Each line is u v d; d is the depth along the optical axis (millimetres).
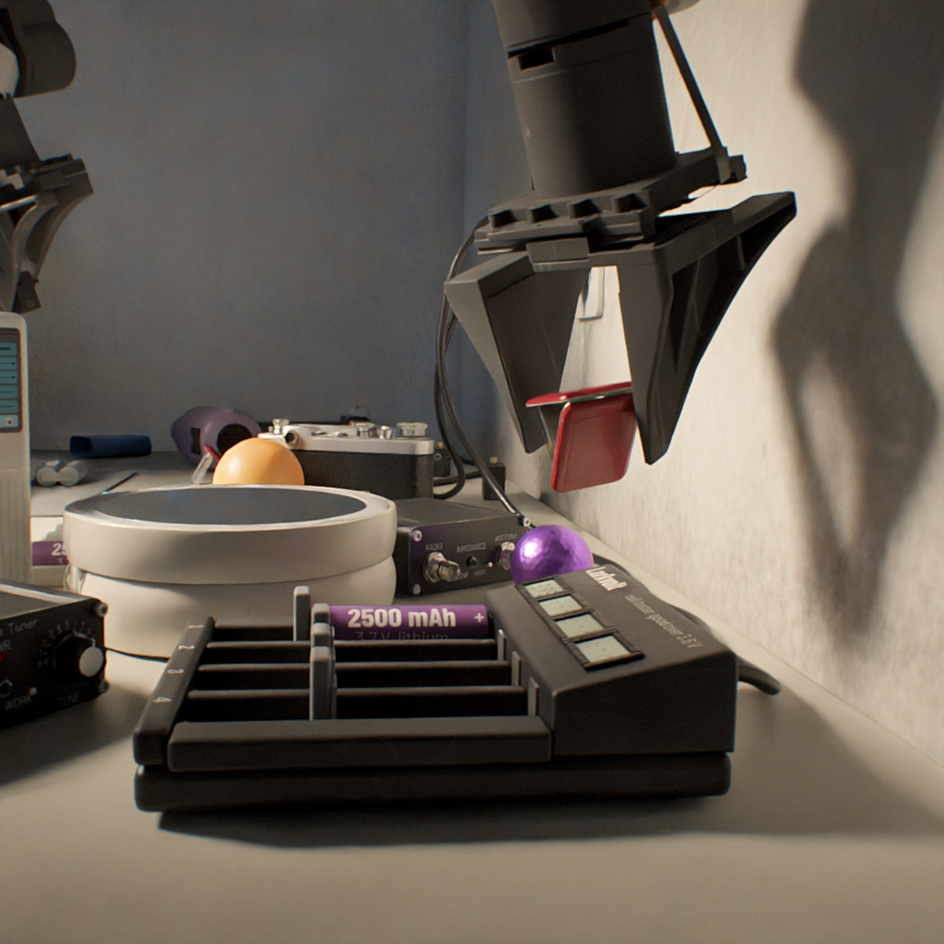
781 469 468
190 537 413
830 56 425
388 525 469
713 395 550
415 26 1486
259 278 1501
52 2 1430
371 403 1539
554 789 287
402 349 1535
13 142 781
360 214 1507
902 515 370
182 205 1478
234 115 1472
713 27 553
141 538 417
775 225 408
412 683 340
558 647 319
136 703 374
